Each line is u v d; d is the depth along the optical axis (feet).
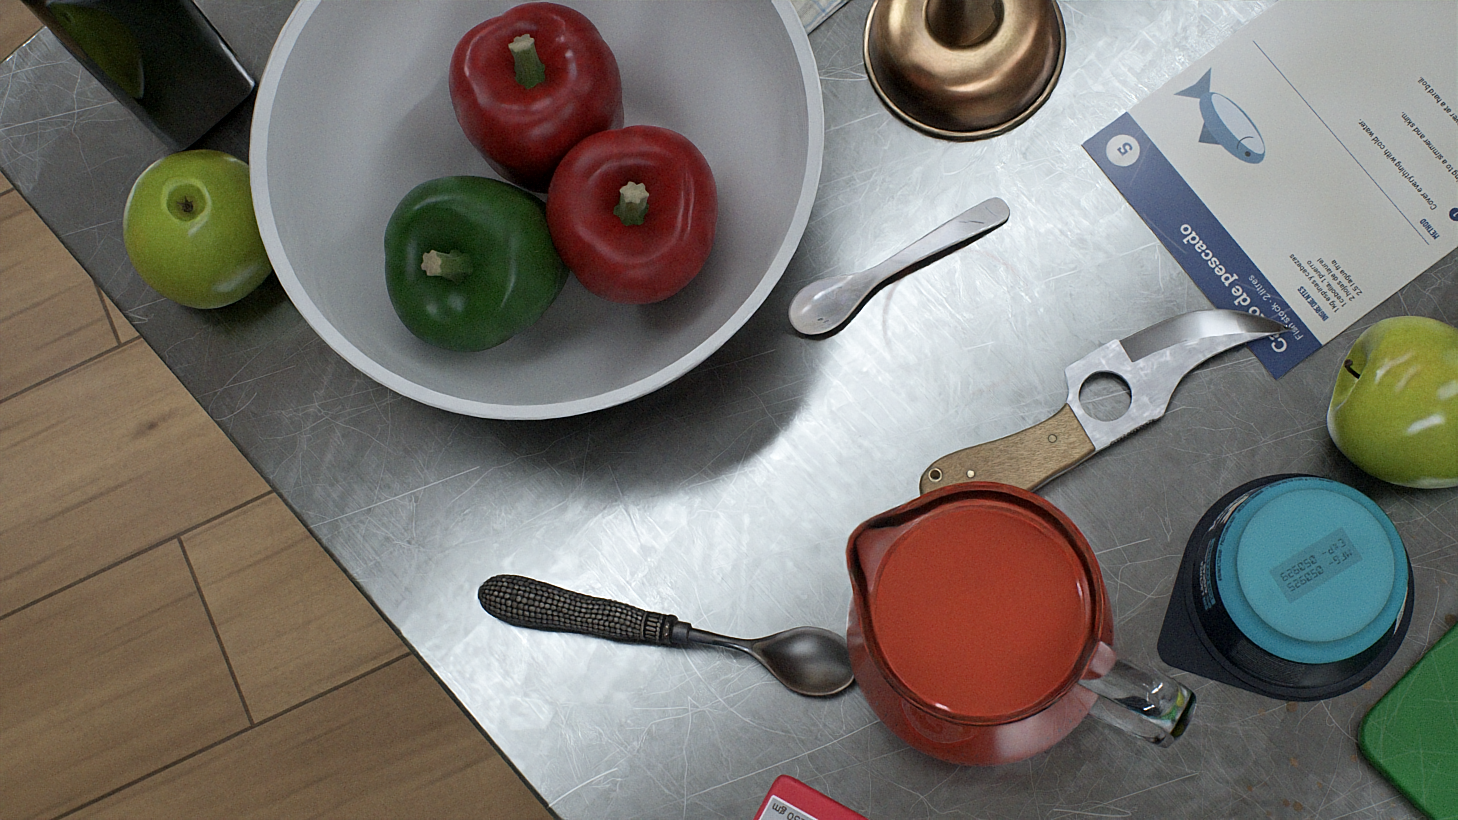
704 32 3.615
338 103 3.592
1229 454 3.518
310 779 6.468
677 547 3.570
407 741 6.466
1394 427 3.281
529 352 3.602
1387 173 3.588
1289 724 3.417
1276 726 3.418
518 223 3.389
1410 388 3.268
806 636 3.500
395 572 3.605
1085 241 3.618
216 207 3.502
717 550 3.562
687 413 3.617
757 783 3.474
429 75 3.680
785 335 3.631
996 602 3.143
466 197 3.389
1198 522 3.495
